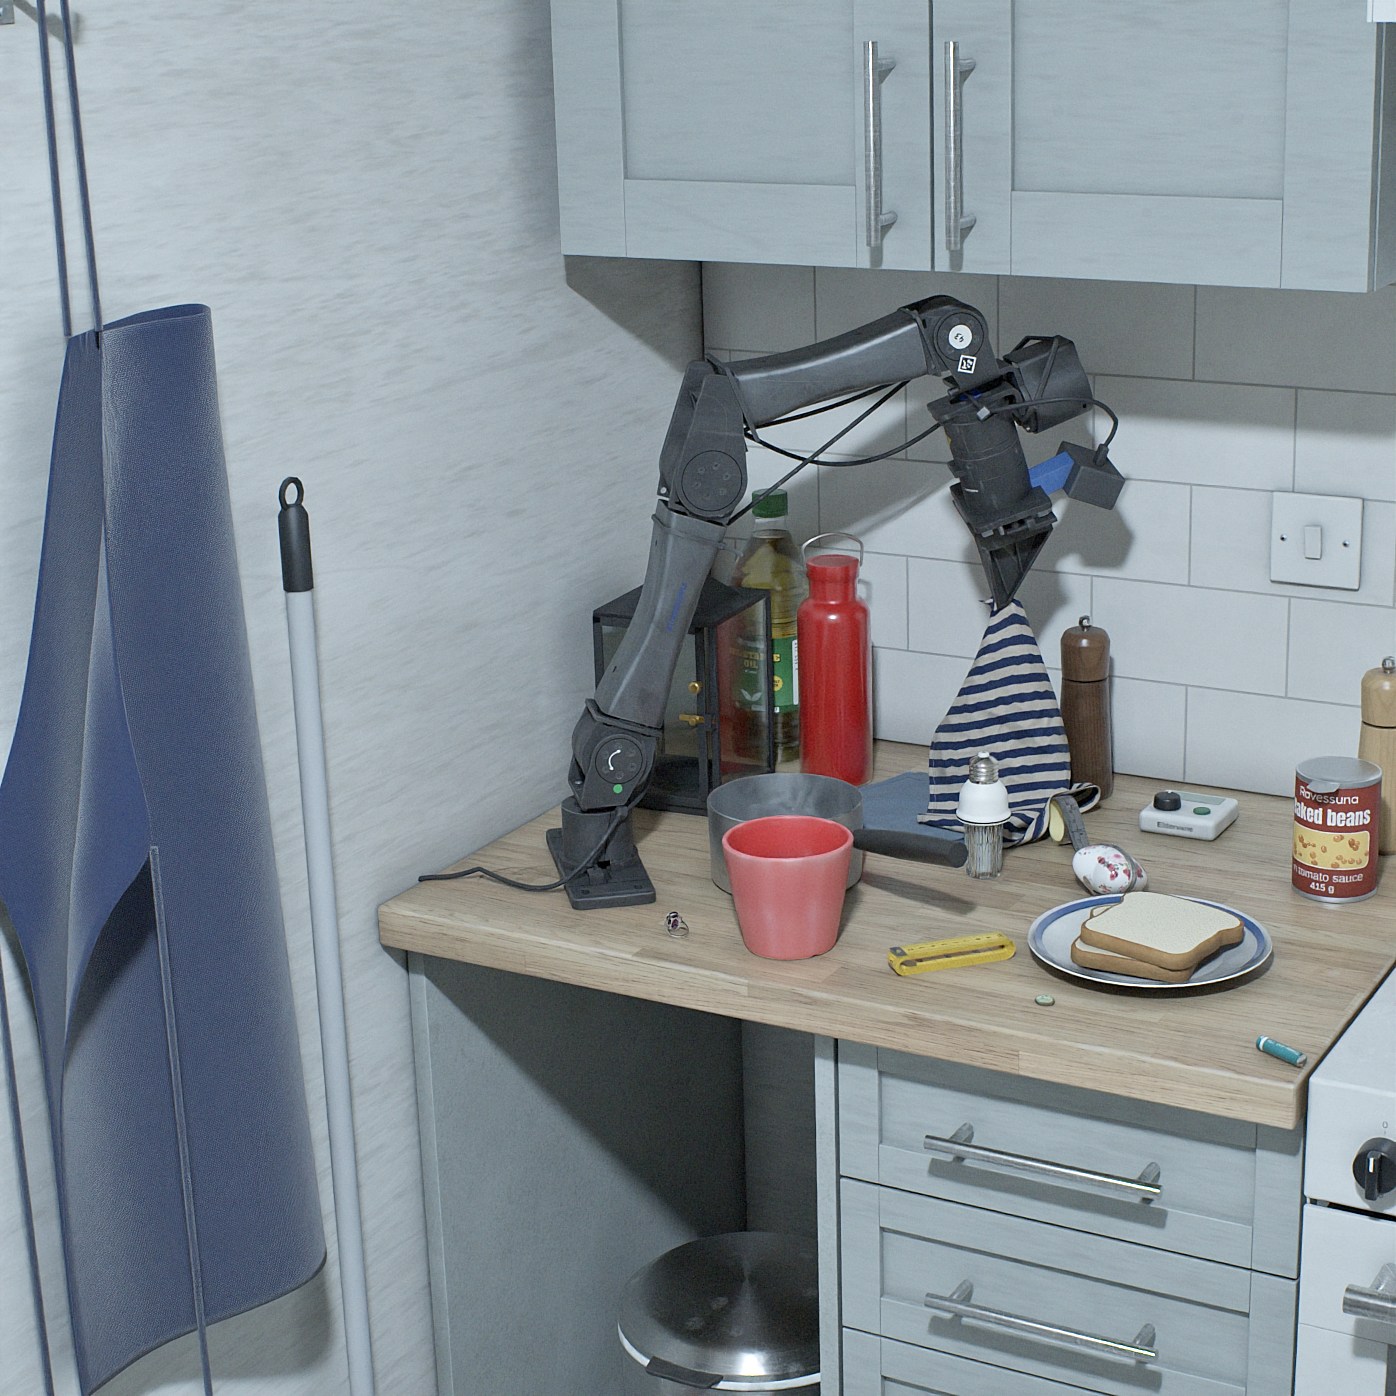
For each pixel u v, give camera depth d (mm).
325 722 2237
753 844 2230
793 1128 2943
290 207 2114
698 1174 2891
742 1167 2983
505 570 2451
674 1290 2569
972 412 2321
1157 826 2440
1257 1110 1947
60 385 1853
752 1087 2956
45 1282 2010
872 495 2666
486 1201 2514
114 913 1971
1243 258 2076
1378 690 2334
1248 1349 2052
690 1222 2888
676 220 2324
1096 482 2363
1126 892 2267
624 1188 2749
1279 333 2409
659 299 2635
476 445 2385
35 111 1853
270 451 2129
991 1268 2163
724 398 2260
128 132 1939
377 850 2326
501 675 2466
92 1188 1987
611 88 2320
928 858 2179
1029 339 2360
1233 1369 2073
